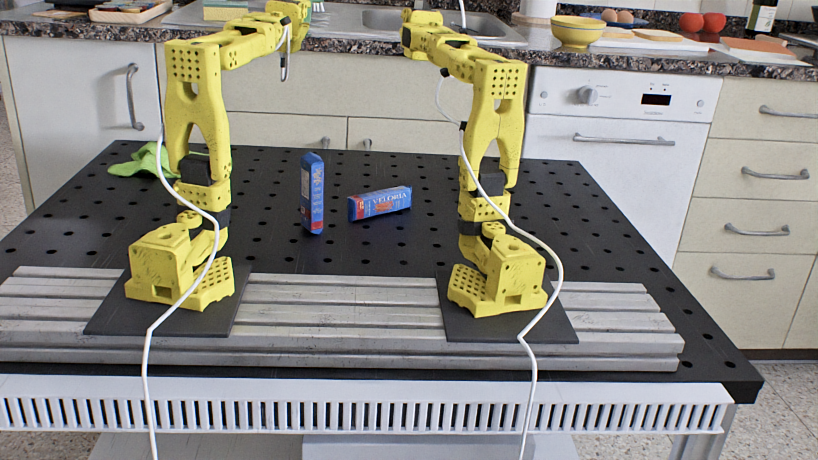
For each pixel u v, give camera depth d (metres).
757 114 1.500
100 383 0.609
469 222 0.712
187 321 0.628
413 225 0.973
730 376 0.688
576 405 0.646
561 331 0.661
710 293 1.707
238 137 1.410
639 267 0.903
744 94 1.476
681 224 1.598
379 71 1.377
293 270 0.824
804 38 1.863
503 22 1.707
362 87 1.388
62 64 1.310
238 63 0.670
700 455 0.741
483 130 0.672
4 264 0.784
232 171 1.116
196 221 0.670
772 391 1.796
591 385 0.663
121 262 0.810
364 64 1.368
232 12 1.408
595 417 0.650
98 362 0.628
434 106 1.421
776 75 1.421
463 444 0.877
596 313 0.709
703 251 1.649
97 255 0.821
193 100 0.642
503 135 0.683
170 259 0.616
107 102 1.351
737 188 1.579
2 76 1.309
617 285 0.770
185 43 0.634
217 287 0.659
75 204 0.951
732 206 1.600
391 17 1.728
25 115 1.347
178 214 0.689
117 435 1.168
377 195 0.975
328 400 0.615
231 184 1.064
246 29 0.746
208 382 0.623
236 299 0.670
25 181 1.407
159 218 0.931
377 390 0.631
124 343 0.621
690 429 0.668
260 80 1.362
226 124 0.661
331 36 1.314
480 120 0.666
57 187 1.419
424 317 0.677
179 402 0.605
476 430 0.647
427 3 1.756
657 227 1.595
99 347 0.628
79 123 1.364
